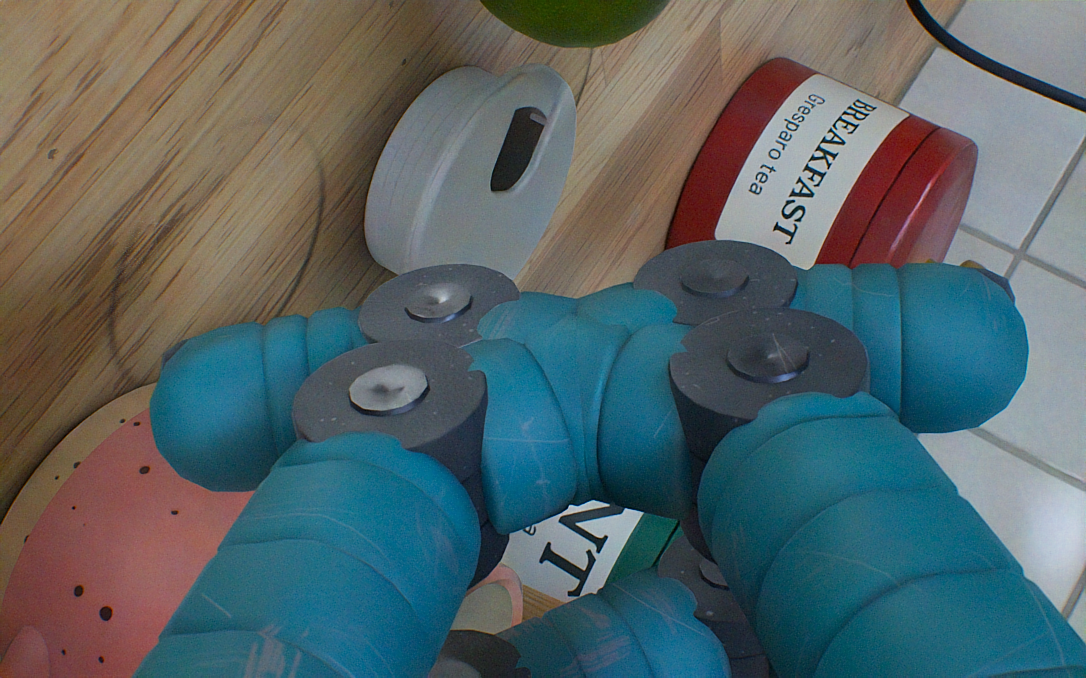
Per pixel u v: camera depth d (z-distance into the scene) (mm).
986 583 104
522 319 139
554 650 154
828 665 105
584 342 136
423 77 378
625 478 133
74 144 279
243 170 329
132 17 277
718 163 585
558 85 399
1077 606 699
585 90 469
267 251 353
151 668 106
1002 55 849
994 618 101
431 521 121
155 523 298
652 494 133
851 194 567
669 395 130
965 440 744
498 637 157
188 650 106
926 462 117
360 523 117
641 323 138
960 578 104
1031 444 739
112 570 295
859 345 130
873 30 734
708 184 587
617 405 132
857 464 116
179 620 110
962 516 111
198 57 298
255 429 140
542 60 433
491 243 402
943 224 601
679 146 568
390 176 376
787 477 117
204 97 306
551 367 134
